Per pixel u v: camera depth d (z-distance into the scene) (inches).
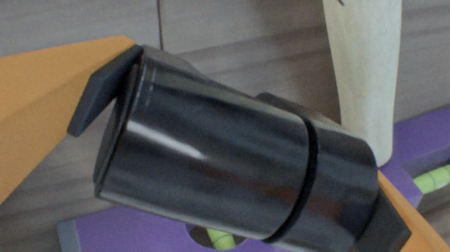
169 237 8.58
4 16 5.63
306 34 7.87
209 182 2.86
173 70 3.00
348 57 6.54
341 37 6.27
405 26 8.68
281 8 7.29
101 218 8.80
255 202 2.99
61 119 2.36
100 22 6.26
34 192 7.94
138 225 8.73
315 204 3.09
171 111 2.78
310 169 3.17
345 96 7.77
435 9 8.67
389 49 6.23
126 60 3.15
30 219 8.37
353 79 6.96
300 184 3.05
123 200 2.91
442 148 10.28
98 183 2.96
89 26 6.23
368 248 3.12
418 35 9.00
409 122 10.82
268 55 7.87
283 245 3.32
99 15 6.18
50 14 5.88
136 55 3.49
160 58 3.23
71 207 8.58
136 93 2.72
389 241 2.92
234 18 7.09
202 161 2.82
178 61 3.59
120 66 2.96
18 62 1.98
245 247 8.48
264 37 7.57
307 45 8.05
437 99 10.90
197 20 6.86
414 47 9.21
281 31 7.62
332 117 9.74
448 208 12.20
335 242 3.25
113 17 6.29
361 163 3.27
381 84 6.92
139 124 2.69
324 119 3.90
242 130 2.95
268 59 7.94
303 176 3.06
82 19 6.12
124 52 3.30
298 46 7.99
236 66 7.77
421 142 10.39
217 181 2.87
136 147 2.70
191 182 2.83
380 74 6.67
